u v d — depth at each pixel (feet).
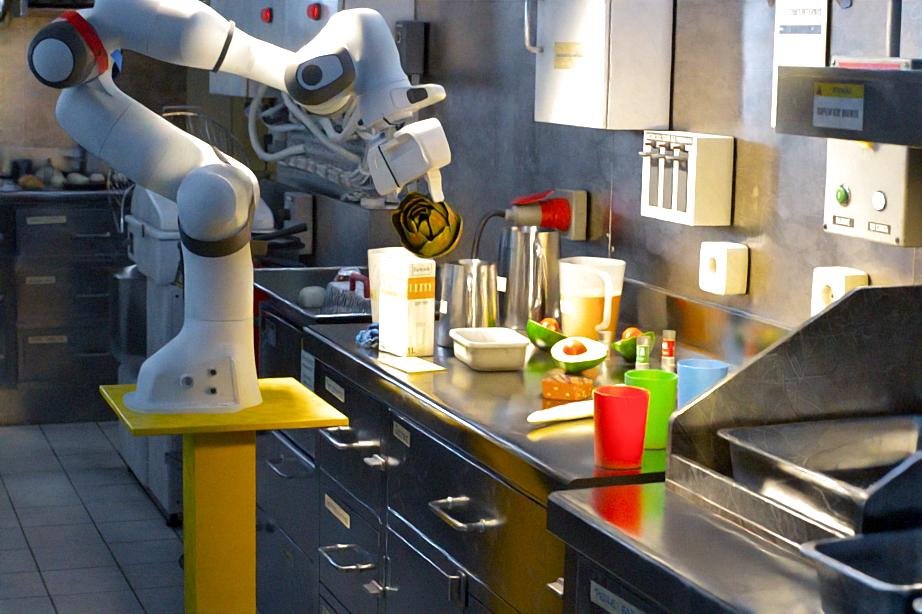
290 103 15.755
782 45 8.618
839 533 5.400
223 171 8.308
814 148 8.412
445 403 8.048
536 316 10.305
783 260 8.716
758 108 8.897
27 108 21.443
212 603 8.736
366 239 14.036
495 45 12.332
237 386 8.537
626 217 10.419
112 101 8.432
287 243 14.378
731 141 9.126
